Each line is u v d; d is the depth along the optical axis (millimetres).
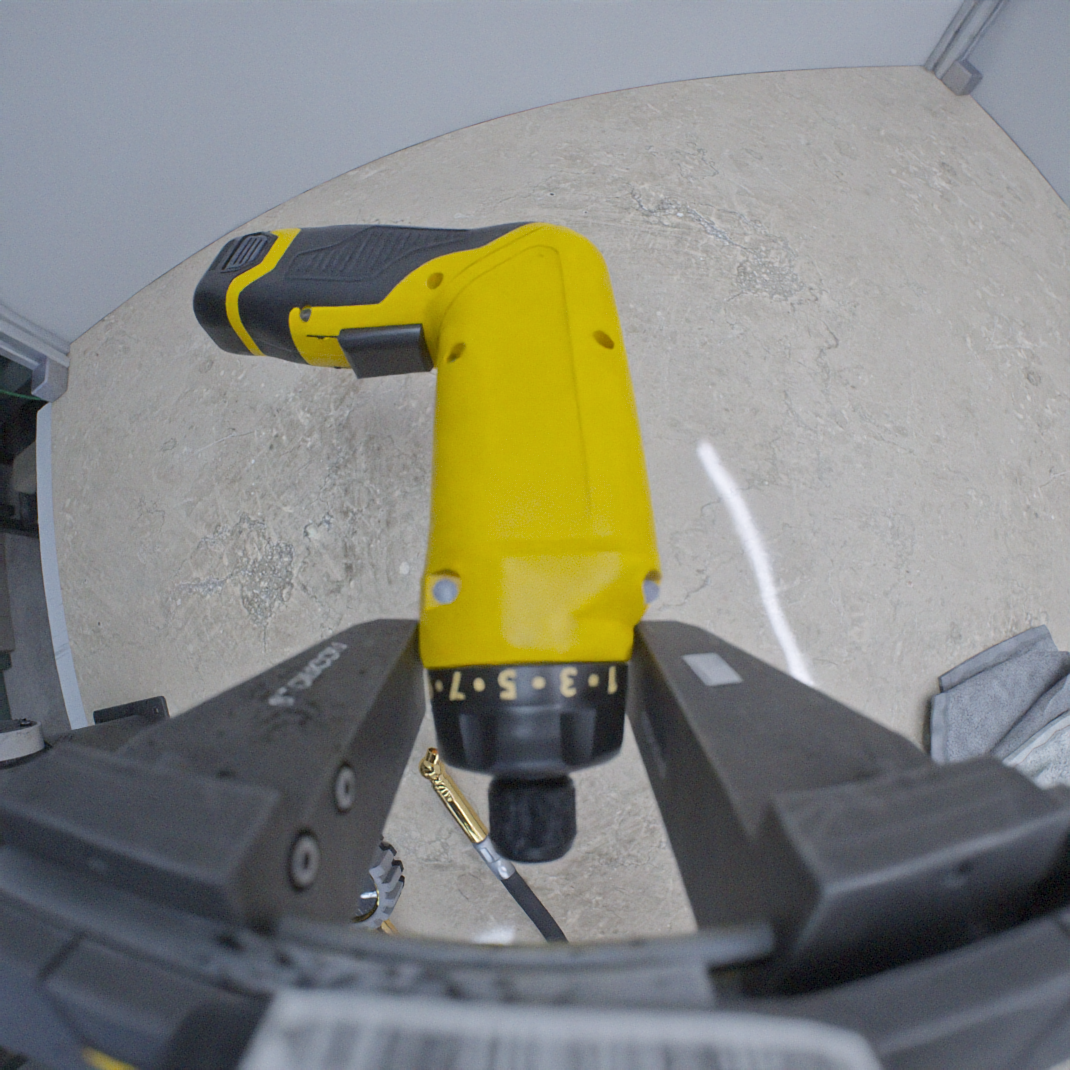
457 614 94
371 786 70
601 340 119
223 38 187
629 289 291
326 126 283
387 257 130
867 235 285
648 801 243
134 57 171
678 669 85
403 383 294
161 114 213
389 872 233
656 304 288
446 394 114
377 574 277
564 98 326
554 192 310
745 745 60
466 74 280
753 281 285
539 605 90
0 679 1173
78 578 301
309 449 294
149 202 269
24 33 129
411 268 127
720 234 293
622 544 95
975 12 238
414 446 287
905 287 275
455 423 109
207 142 250
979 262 273
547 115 327
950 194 286
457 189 319
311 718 67
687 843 61
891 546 251
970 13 244
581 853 242
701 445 272
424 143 333
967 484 250
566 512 98
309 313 133
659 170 307
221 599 285
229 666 277
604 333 116
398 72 260
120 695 282
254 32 192
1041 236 271
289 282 132
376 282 128
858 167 296
